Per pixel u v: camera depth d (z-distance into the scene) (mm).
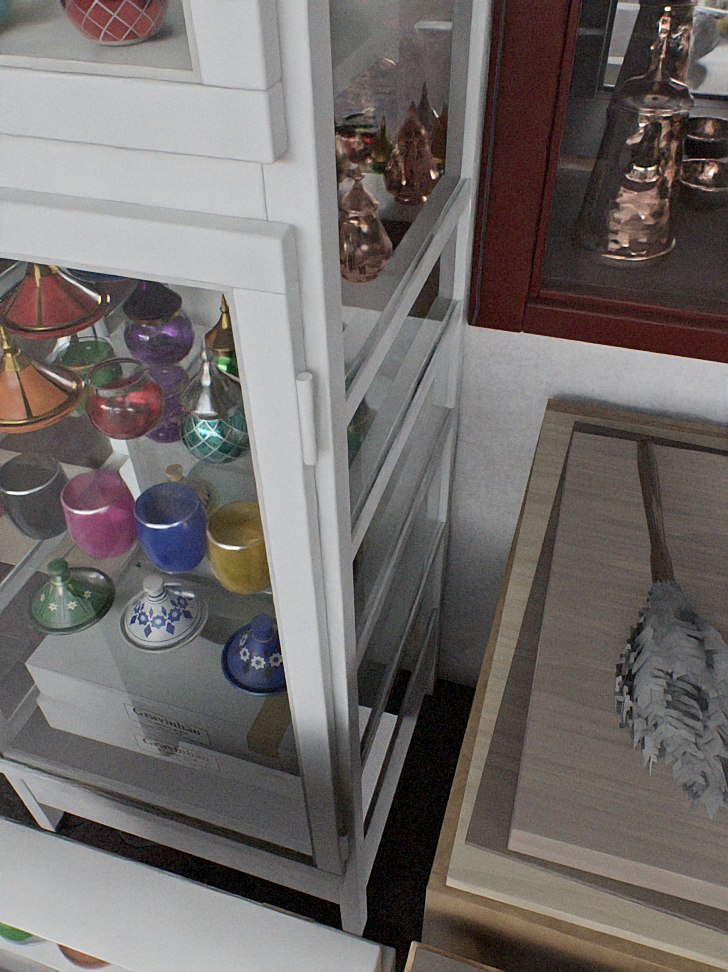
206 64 322
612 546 644
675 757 440
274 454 464
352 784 772
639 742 487
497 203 773
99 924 496
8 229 413
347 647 625
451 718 1331
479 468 1033
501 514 1076
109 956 482
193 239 381
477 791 528
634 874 469
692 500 682
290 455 460
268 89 326
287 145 356
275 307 393
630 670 508
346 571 570
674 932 464
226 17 308
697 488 693
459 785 544
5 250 423
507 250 802
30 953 558
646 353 850
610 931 470
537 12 656
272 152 340
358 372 510
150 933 492
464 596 1215
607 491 692
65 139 366
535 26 664
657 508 638
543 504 731
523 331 859
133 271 406
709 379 848
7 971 562
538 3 652
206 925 494
